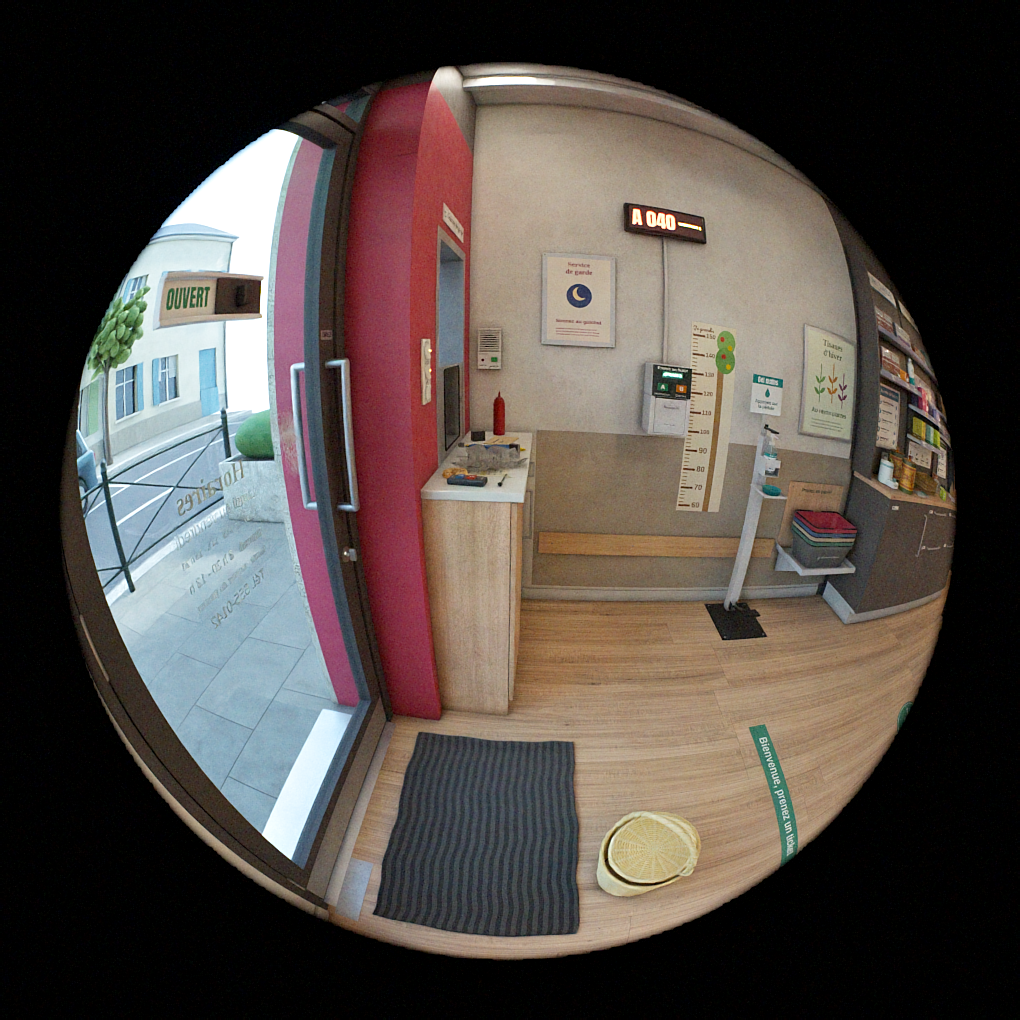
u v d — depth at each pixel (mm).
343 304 1048
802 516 2005
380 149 853
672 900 729
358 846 985
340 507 1162
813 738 1268
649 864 758
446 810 1182
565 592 2445
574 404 2070
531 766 1382
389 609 1408
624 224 1666
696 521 2235
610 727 1559
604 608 2377
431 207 1100
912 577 1750
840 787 902
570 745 1471
